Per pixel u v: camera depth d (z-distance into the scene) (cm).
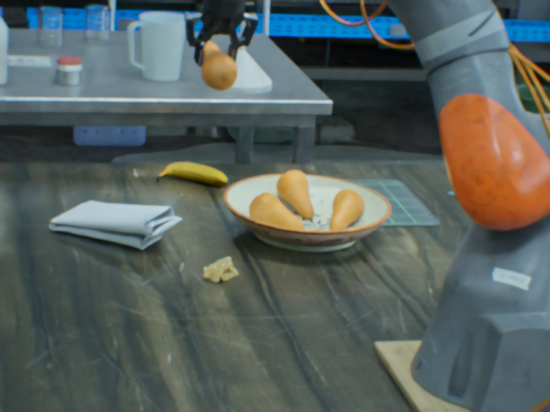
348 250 283.2
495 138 206.5
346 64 757.3
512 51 211.6
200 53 259.8
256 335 241.9
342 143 619.5
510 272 217.2
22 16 804.8
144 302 251.3
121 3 748.4
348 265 275.6
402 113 673.6
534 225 219.5
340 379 228.6
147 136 606.8
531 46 662.4
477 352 217.9
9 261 264.1
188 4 757.3
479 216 209.7
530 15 656.8
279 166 330.9
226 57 258.6
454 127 210.1
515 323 213.8
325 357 235.8
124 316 245.0
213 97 337.4
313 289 262.9
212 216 295.5
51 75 344.7
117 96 331.6
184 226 288.7
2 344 230.9
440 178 331.9
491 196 206.6
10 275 257.9
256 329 244.2
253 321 247.2
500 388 215.0
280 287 262.5
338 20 243.1
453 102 210.9
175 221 277.1
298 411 217.1
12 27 776.1
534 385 216.2
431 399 221.0
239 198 293.9
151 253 273.4
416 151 616.9
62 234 279.2
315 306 255.5
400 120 661.8
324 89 655.6
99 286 256.4
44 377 221.1
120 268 265.1
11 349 229.5
